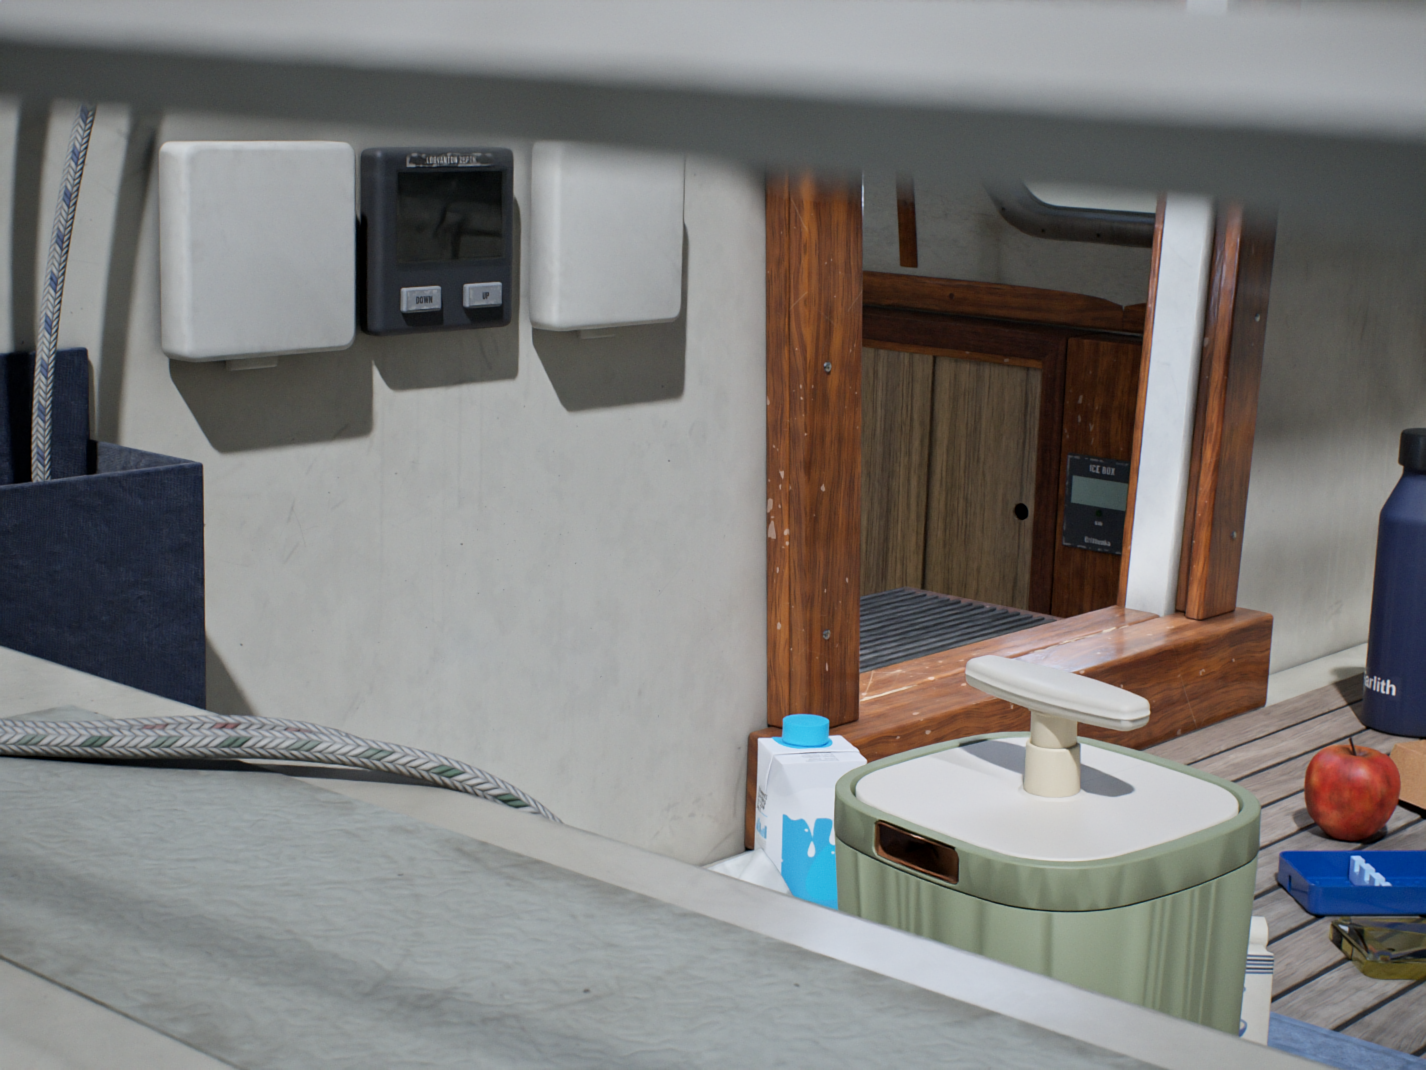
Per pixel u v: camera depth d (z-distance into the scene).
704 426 1.680
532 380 1.547
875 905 1.179
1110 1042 0.575
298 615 1.432
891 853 1.161
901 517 3.335
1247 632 2.182
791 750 1.540
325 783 0.761
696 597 1.703
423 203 1.426
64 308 1.278
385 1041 0.560
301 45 0.070
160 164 1.298
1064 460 3.139
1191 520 2.192
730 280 1.676
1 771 0.759
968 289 3.296
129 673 1.218
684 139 0.064
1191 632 2.128
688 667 1.709
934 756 1.260
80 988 0.586
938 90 0.059
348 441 1.440
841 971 0.612
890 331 3.298
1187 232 2.154
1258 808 1.177
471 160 1.450
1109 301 3.150
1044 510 3.170
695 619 1.706
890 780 1.221
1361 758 1.807
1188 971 1.147
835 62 0.060
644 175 1.550
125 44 0.074
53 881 0.660
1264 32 0.055
